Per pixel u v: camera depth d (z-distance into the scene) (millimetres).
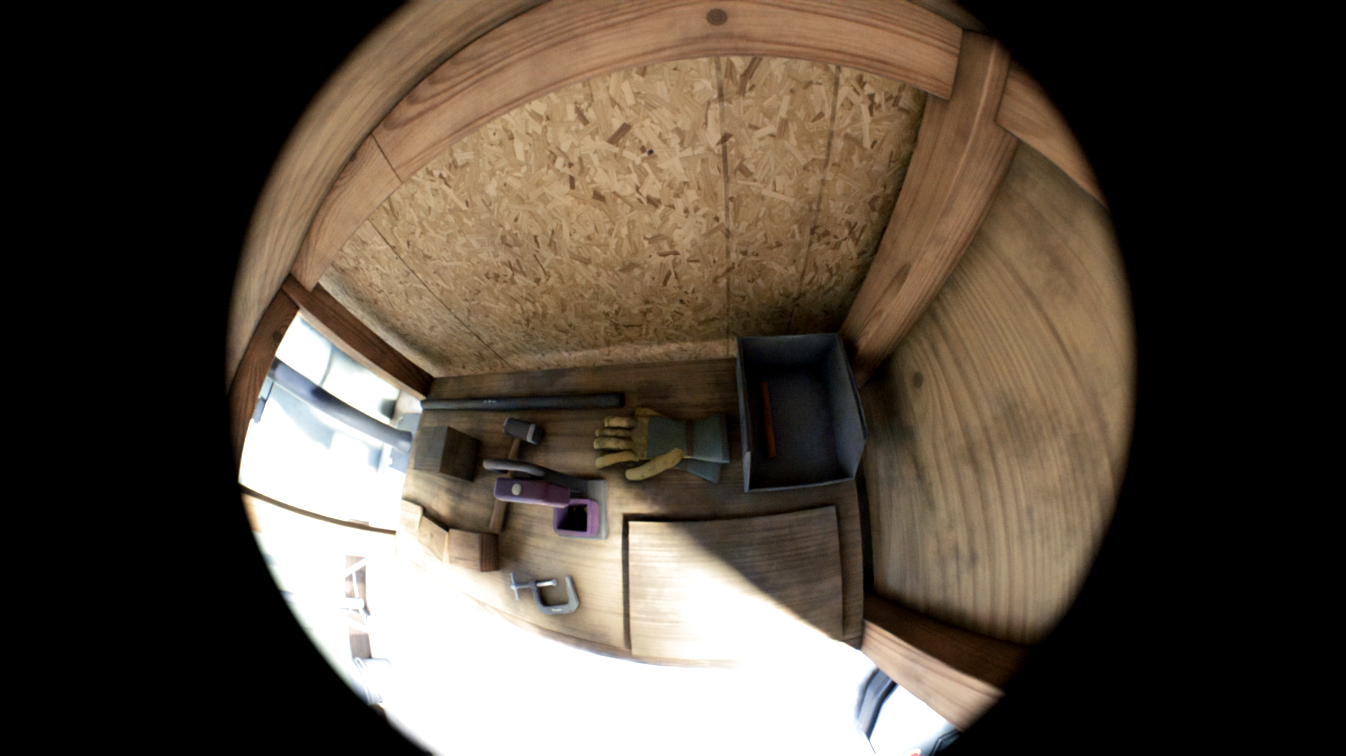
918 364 370
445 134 157
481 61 105
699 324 626
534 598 395
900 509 391
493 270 458
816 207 353
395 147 140
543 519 499
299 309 241
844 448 453
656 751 276
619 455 520
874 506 491
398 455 835
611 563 444
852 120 223
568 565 445
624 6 91
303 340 452
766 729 297
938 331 312
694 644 334
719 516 470
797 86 201
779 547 409
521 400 619
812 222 378
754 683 396
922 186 207
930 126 151
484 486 547
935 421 323
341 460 621
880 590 384
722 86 214
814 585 360
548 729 302
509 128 235
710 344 696
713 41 123
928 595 241
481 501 527
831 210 353
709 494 494
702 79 208
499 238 395
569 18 93
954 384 280
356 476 691
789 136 263
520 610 390
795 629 322
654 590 397
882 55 98
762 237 415
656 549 437
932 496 306
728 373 617
